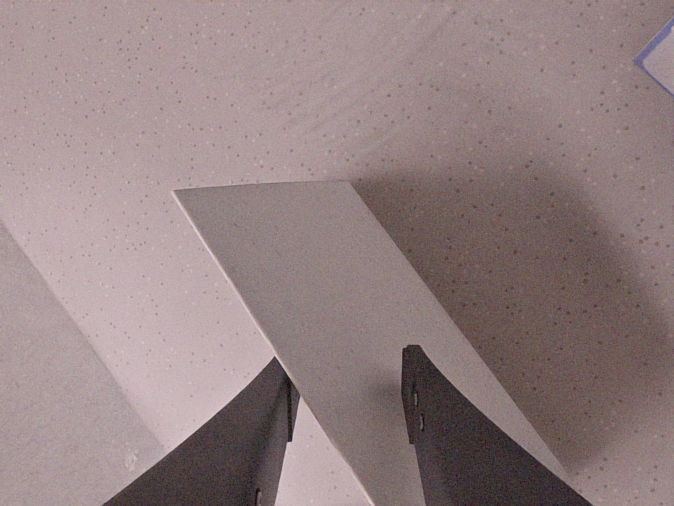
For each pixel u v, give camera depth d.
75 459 1.408
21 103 0.251
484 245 0.194
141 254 0.238
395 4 0.197
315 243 0.148
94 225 0.245
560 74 0.182
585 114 0.181
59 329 1.390
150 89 0.230
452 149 0.195
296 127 0.212
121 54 0.233
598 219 0.182
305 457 0.222
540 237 0.188
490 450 0.082
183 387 0.237
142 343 0.242
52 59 0.244
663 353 0.180
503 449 0.082
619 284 0.182
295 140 0.213
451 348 0.179
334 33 0.204
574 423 0.190
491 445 0.083
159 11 0.226
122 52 0.233
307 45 0.208
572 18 0.180
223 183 0.223
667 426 0.181
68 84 0.243
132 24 0.230
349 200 0.192
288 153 0.214
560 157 0.184
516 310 0.193
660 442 0.182
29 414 1.443
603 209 0.182
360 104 0.204
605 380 0.186
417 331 0.166
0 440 1.482
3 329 1.447
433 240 0.200
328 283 0.140
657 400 0.181
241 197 0.131
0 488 1.496
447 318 0.195
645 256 0.179
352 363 0.127
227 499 0.070
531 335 0.192
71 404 1.397
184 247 0.231
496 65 0.188
